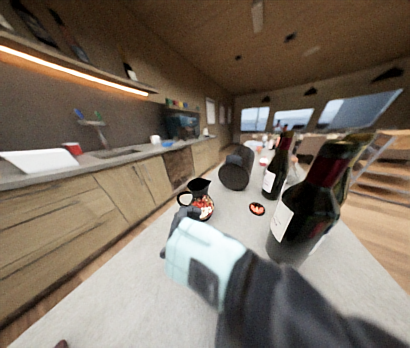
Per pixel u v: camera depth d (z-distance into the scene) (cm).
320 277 23.2
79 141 114.8
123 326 19.0
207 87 291.9
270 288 7.8
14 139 93.8
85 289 23.0
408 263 102.5
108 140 131.3
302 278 9.2
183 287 21.6
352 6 150.8
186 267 11.2
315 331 6.1
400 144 143.3
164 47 175.1
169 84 189.5
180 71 206.2
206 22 144.6
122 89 136.6
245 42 176.1
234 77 294.6
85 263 99.2
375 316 20.3
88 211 87.4
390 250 109.3
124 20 134.9
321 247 28.0
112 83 123.0
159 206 151.8
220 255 10.3
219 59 214.2
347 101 598.2
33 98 96.6
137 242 29.5
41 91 98.5
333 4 143.2
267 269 8.8
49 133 102.7
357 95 353.6
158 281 22.6
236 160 40.4
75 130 112.0
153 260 25.6
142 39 149.8
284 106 432.1
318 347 5.9
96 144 124.1
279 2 130.6
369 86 341.0
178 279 11.9
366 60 286.8
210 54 199.8
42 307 84.2
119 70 133.0
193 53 197.5
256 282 8.3
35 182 67.8
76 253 88.7
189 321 18.6
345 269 24.7
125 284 22.7
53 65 99.8
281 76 305.9
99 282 23.5
